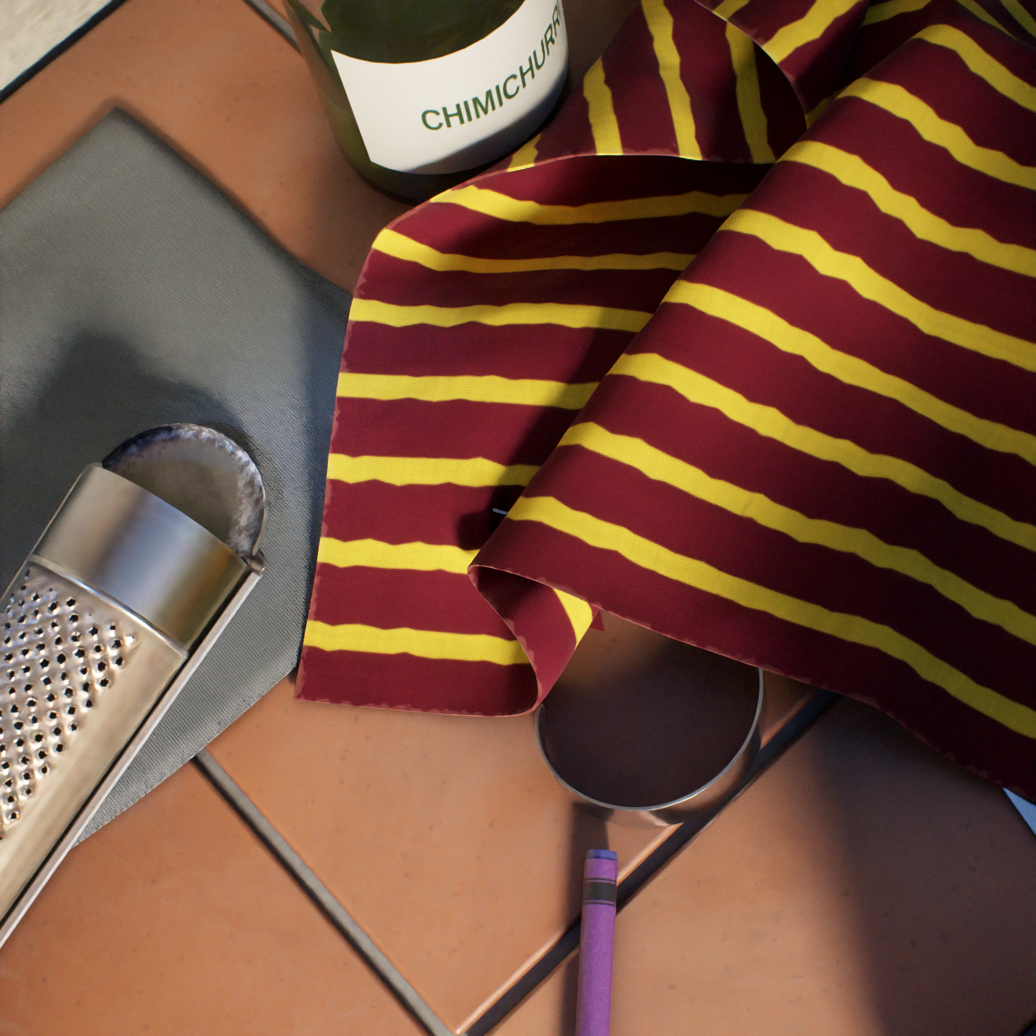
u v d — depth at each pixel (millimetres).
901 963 446
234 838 477
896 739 465
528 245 519
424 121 486
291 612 494
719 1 511
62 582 473
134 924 473
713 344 473
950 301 488
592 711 477
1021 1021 438
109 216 543
